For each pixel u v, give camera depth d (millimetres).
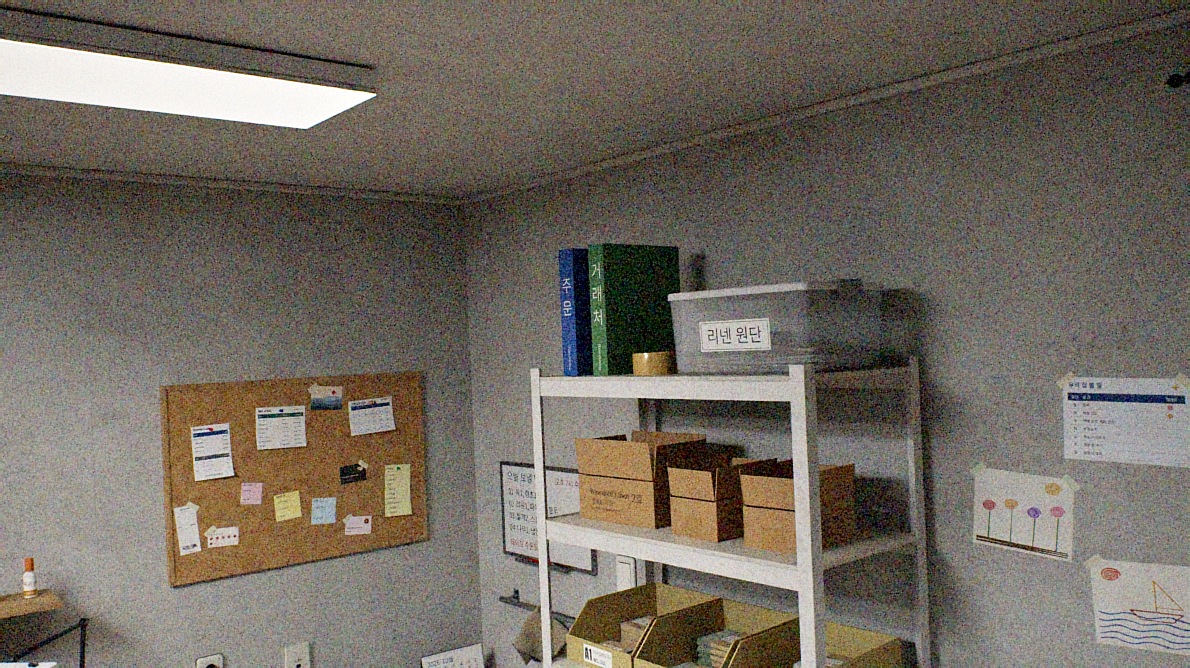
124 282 2503
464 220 3203
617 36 1575
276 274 2774
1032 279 1759
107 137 2108
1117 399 1650
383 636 2960
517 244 2980
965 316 1862
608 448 2180
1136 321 1623
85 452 2429
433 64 1685
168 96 1628
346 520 2880
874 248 2012
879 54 1737
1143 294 1614
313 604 2815
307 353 2829
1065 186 1707
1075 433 1707
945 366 1897
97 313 2458
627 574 2620
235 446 2670
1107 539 1670
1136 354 1625
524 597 3008
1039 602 1765
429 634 3066
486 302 3120
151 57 1435
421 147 2369
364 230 2962
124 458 2490
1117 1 1493
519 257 2974
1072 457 1711
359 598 2912
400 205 3047
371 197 2962
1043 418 1751
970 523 1866
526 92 1899
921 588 1901
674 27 1541
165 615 2543
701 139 2348
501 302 3055
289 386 2778
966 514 1872
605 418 2687
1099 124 1659
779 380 1717
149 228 2548
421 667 2975
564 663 2248
